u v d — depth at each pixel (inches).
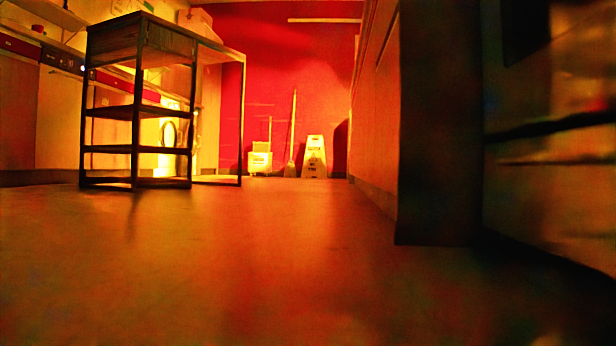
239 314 16.42
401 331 14.87
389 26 39.45
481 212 31.39
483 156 31.27
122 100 122.83
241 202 67.38
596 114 15.78
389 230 40.94
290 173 220.88
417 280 22.18
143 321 14.89
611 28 13.85
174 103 169.75
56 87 90.13
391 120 37.55
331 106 230.78
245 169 236.88
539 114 21.05
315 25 230.47
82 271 21.03
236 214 50.80
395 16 36.55
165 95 159.99
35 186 85.03
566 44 17.70
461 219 31.59
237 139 237.10
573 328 14.01
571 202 17.71
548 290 19.35
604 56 14.55
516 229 24.14
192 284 20.32
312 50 231.07
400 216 32.12
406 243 32.12
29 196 61.27
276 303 18.03
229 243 31.80
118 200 62.27
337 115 230.56
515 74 24.25
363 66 82.78
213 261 25.57
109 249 27.09
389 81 39.35
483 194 30.66
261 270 23.86
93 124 107.59
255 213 52.59
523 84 23.09
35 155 84.17
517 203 24.20
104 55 86.48
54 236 30.10
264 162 216.85
